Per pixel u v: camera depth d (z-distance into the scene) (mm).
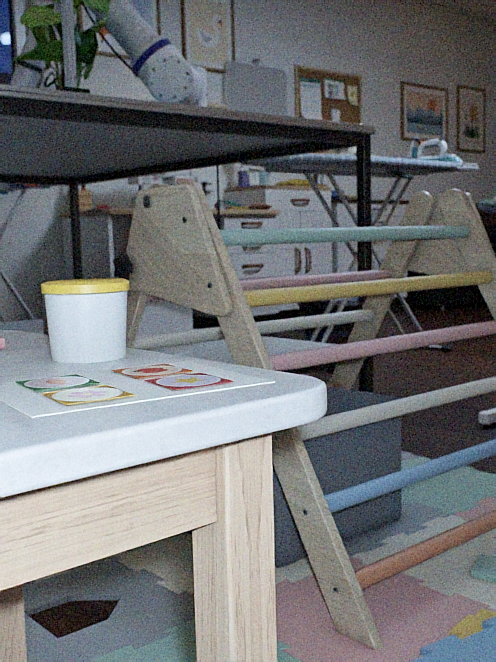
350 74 5990
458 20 6852
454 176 6962
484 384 1521
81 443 360
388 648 1080
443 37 6731
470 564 1346
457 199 1768
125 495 431
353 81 6027
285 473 1180
